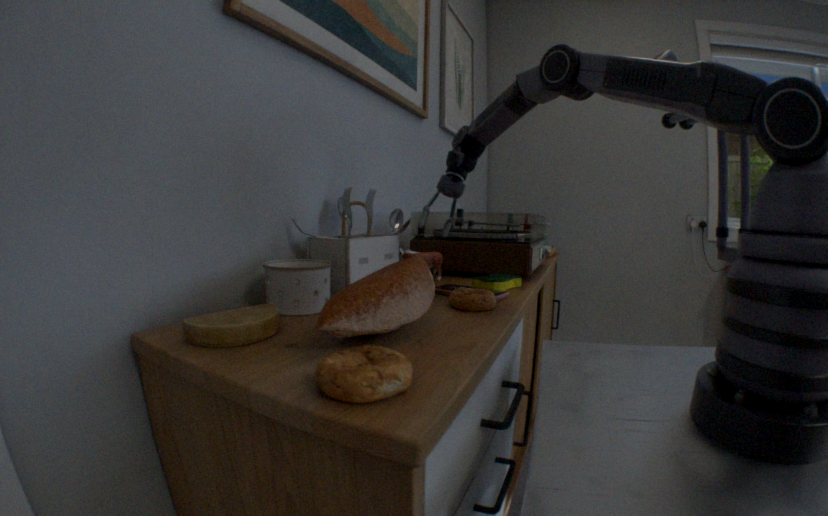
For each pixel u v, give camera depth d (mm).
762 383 274
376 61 971
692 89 366
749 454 262
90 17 316
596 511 238
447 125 1477
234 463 348
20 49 243
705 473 257
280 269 555
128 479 388
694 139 1727
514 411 476
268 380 329
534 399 1304
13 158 263
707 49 1624
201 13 477
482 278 818
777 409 264
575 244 2036
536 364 1293
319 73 776
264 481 330
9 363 260
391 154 1113
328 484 293
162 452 427
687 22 1657
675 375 481
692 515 210
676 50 1708
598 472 288
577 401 433
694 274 1780
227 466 355
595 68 488
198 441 375
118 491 368
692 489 240
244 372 341
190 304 521
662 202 1829
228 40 539
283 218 715
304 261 667
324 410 283
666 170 1807
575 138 1991
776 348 267
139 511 392
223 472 361
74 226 346
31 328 291
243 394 314
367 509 279
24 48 247
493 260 953
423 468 279
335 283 701
